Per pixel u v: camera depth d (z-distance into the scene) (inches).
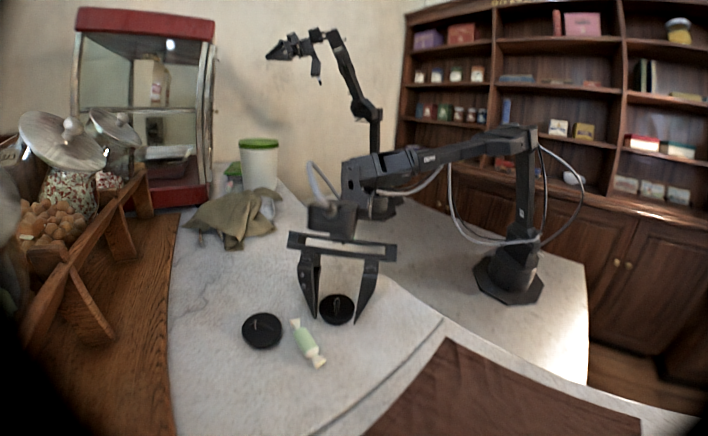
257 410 3.09
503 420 3.08
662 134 21.85
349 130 52.92
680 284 11.30
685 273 11.12
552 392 3.54
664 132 21.47
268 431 2.48
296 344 6.42
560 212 31.83
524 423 2.71
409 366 6.01
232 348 5.19
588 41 27.86
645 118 24.69
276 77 37.01
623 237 21.98
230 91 31.05
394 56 60.16
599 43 26.74
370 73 54.63
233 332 5.97
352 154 54.97
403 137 67.28
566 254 29.84
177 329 4.75
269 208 18.73
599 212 26.03
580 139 30.50
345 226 6.83
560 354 7.88
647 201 22.01
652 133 23.62
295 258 12.60
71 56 9.19
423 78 61.59
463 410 3.82
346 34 46.70
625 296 19.19
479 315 13.29
